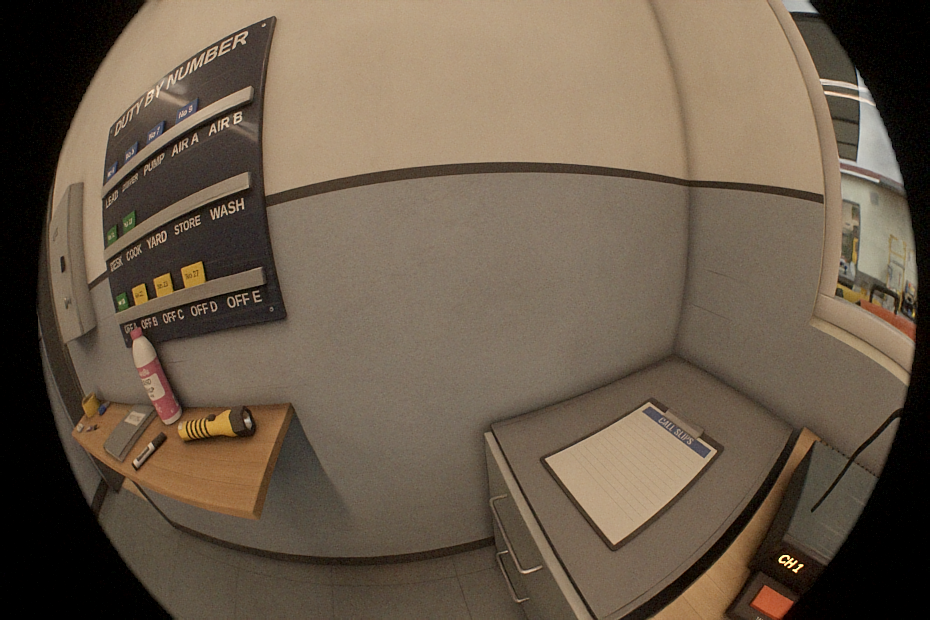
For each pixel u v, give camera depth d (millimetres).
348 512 549
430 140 385
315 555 586
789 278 318
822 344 227
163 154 213
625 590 174
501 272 477
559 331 548
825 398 196
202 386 361
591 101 431
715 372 549
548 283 510
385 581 603
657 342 666
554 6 346
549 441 484
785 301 334
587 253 516
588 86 420
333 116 331
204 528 427
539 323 528
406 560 693
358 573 616
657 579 170
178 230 272
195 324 323
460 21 326
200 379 357
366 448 504
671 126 497
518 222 461
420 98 360
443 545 701
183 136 224
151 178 213
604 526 283
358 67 314
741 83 282
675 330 682
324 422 462
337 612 416
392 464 533
